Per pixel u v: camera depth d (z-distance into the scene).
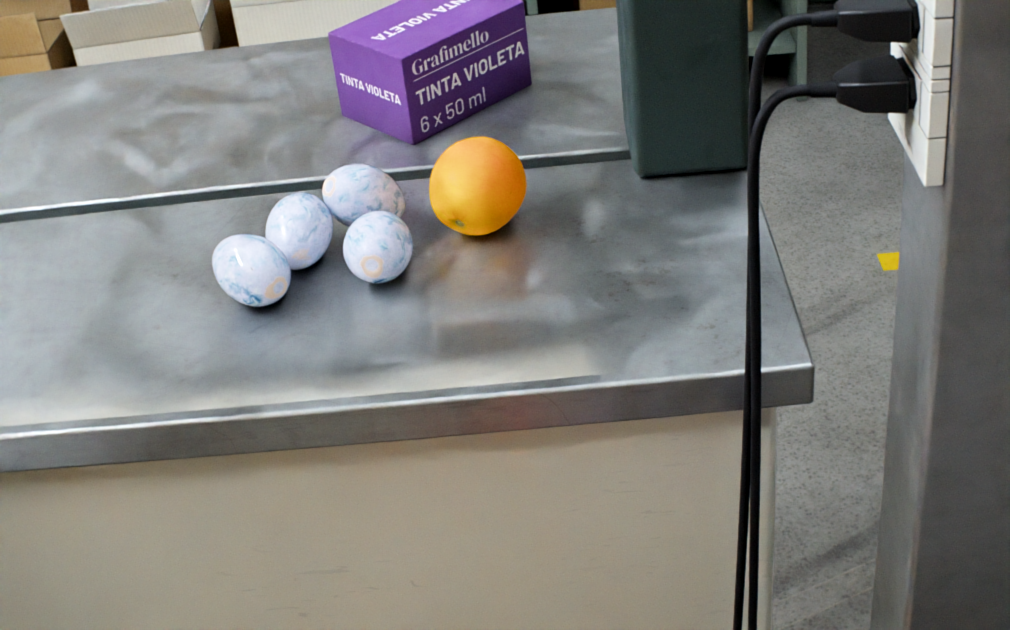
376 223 0.949
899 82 0.687
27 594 0.968
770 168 2.638
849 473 1.947
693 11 0.974
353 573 0.958
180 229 1.062
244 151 1.153
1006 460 0.794
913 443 0.810
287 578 0.960
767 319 0.896
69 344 0.952
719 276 0.940
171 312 0.971
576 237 0.996
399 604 0.975
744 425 0.830
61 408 0.894
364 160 1.119
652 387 0.860
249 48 1.323
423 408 0.867
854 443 1.996
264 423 0.872
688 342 0.885
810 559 1.823
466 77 1.142
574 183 1.057
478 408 0.867
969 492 0.807
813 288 2.313
